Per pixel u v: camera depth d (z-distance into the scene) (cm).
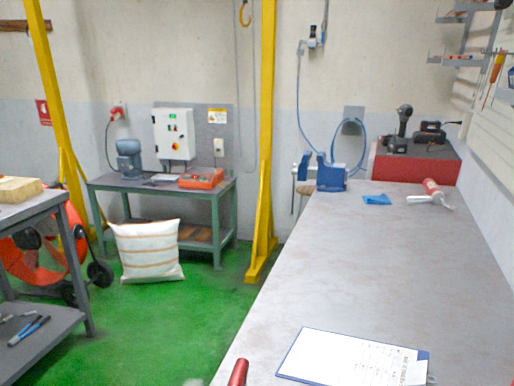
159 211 411.7
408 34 291.5
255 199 382.4
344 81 315.7
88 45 343.2
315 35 299.6
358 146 338.1
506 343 106.2
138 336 267.1
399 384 91.7
